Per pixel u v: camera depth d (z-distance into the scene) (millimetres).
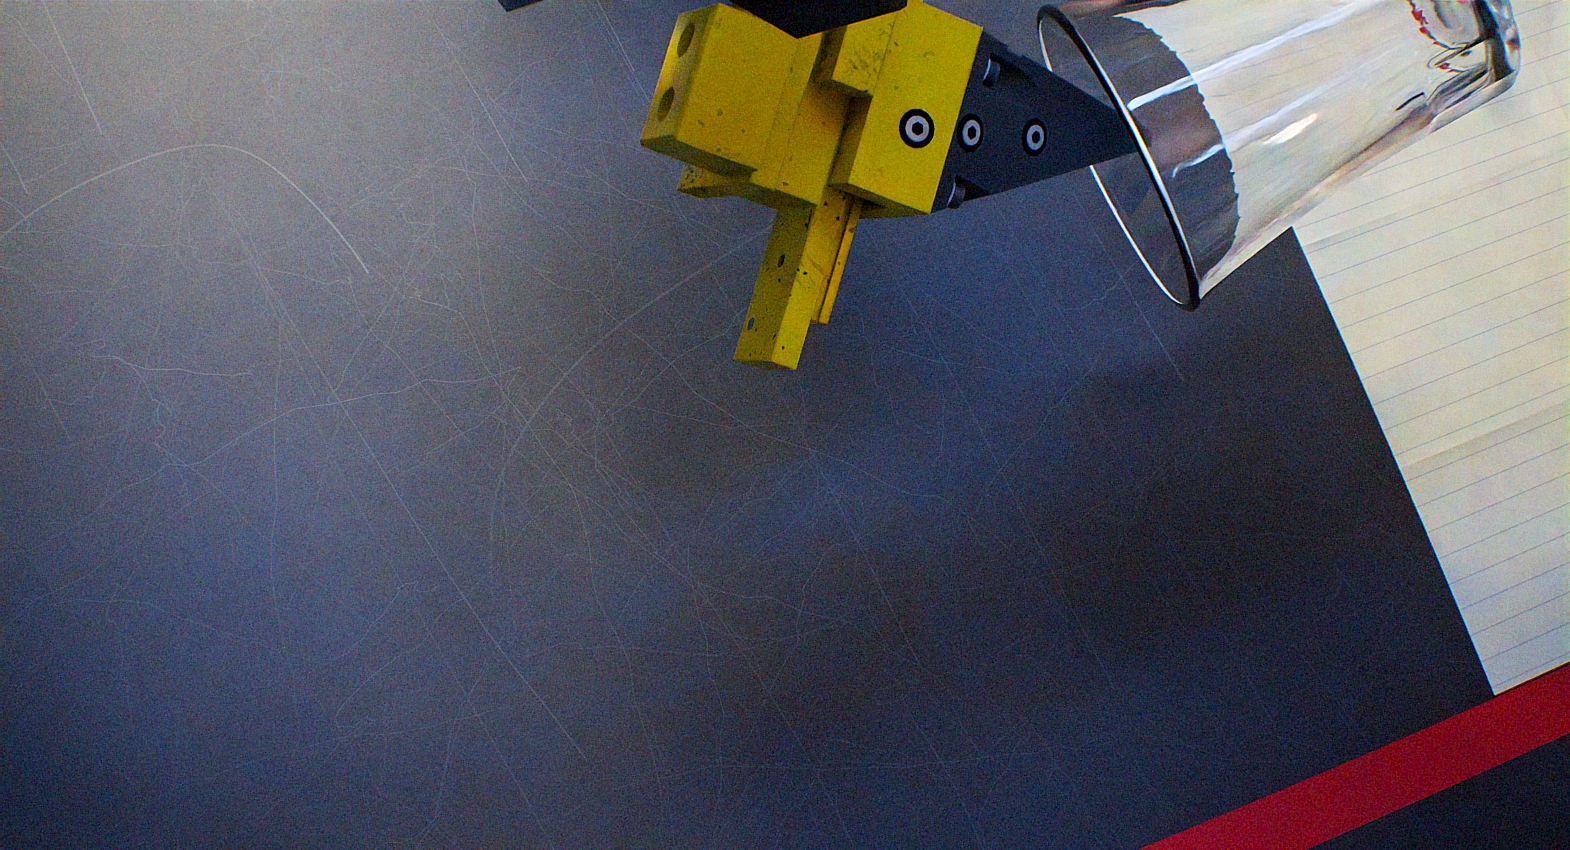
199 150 752
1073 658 735
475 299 747
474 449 736
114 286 739
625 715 720
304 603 720
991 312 759
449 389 739
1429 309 772
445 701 716
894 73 535
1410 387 765
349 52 764
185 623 715
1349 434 759
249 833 702
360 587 722
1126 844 722
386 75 763
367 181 754
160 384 732
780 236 552
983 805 722
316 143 755
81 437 726
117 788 701
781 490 740
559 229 755
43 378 730
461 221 753
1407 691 740
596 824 711
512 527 731
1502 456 761
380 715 714
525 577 727
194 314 739
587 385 743
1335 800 730
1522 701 742
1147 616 740
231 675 713
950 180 545
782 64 520
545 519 732
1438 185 783
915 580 737
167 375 733
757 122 518
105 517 721
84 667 709
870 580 736
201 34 761
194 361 735
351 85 761
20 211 742
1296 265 772
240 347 737
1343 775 732
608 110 766
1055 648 735
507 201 756
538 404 741
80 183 746
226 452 729
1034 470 748
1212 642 739
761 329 546
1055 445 751
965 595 737
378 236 749
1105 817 724
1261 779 730
